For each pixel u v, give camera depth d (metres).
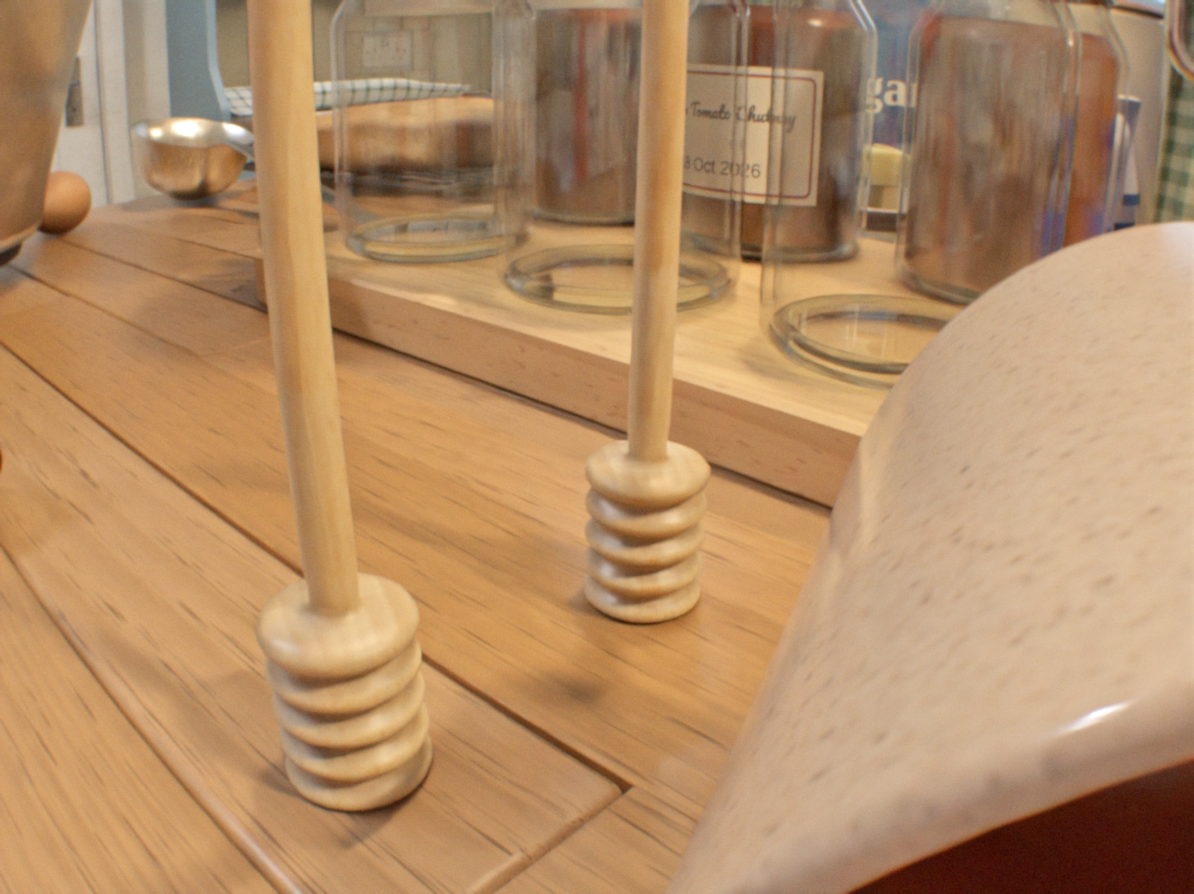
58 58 0.354
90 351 0.293
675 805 0.116
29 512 0.186
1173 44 0.328
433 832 0.111
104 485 0.200
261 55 0.084
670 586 0.152
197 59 1.773
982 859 0.100
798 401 0.194
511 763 0.124
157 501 0.193
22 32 0.314
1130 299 0.057
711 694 0.138
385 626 0.108
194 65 1.789
